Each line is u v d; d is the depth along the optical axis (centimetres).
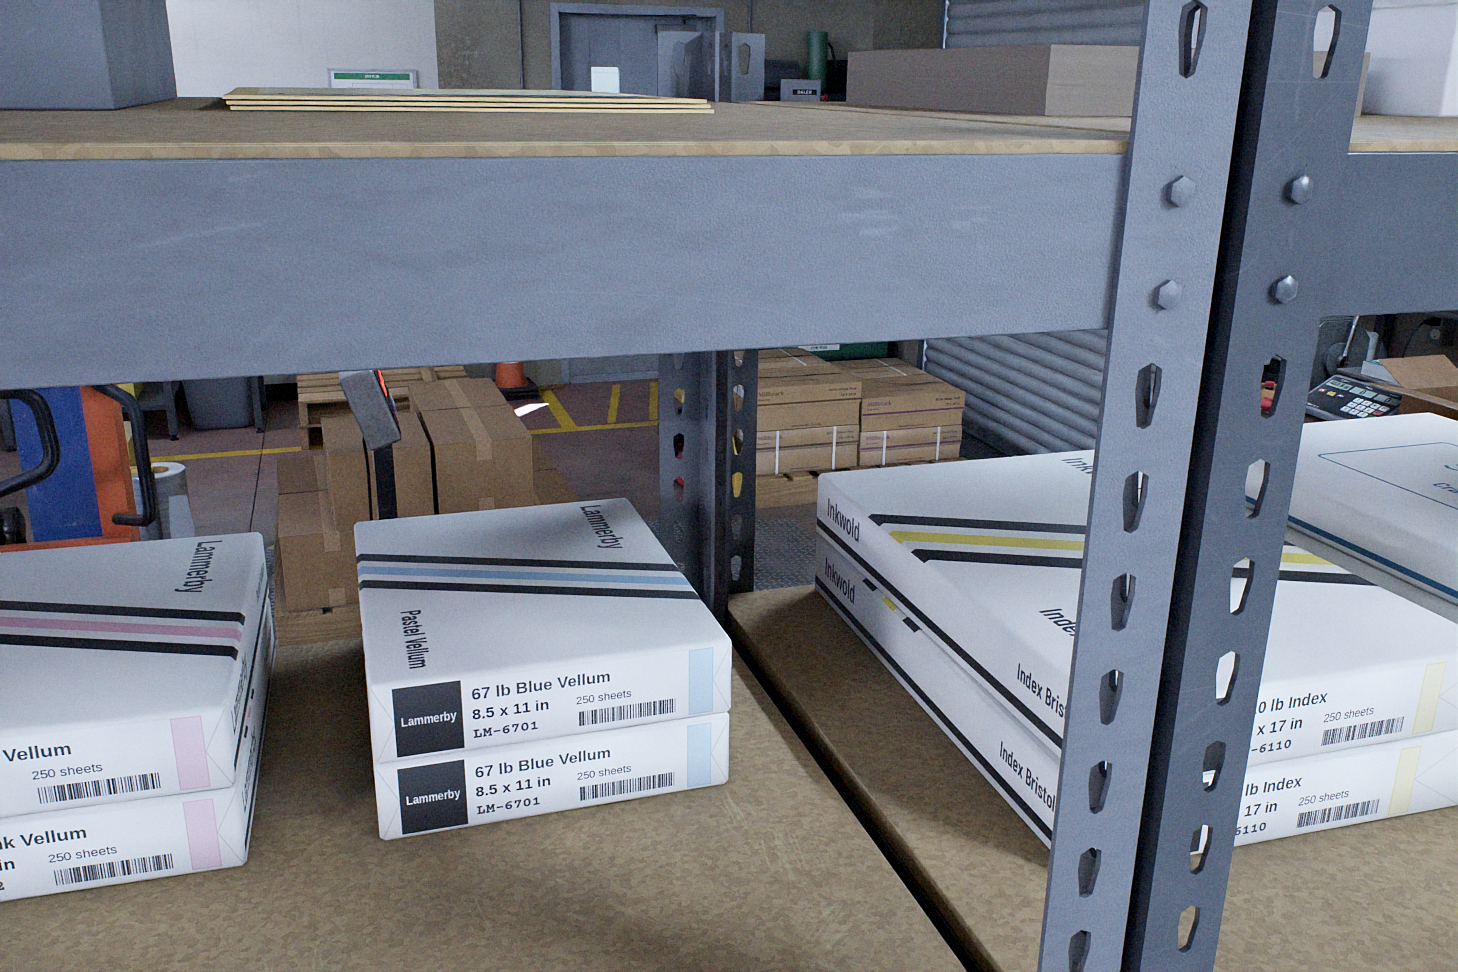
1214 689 47.4
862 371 592.7
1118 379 41.7
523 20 678.3
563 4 681.0
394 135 36.1
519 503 393.3
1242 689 47.9
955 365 664.2
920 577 88.1
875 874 70.7
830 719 87.7
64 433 369.4
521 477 390.9
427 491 382.1
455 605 80.2
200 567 85.7
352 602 384.3
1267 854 73.0
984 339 632.4
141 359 32.4
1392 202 43.4
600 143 34.4
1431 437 116.4
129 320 32.0
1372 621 78.1
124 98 56.7
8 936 64.7
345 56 656.5
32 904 67.2
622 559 88.2
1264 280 42.3
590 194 34.7
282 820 75.0
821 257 37.4
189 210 31.7
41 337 31.5
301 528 377.2
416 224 33.5
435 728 71.6
